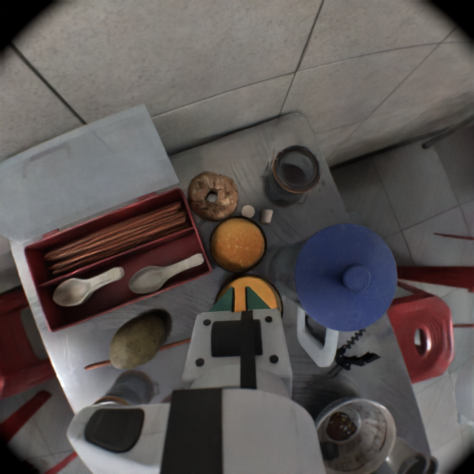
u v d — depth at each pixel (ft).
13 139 0.931
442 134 3.855
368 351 1.564
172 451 0.323
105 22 0.657
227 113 1.425
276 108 1.570
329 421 1.494
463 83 2.173
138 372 1.466
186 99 1.172
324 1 0.861
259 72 1.170
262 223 1.570
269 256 1.560
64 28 0.612
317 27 0.988
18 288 3.620
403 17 1.045
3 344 2.155
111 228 1.419
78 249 1.399
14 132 0.899
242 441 0.340
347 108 1.950
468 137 4.448
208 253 1.536
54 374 2.710
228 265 1.209
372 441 1.438
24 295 2.718
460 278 3.035
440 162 4.360
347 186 4.201
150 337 1.299
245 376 0.481
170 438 0.340
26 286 1.450
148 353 1.287
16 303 2.516
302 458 0.344
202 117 1.370
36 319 1.443
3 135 0.882
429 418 4.050
